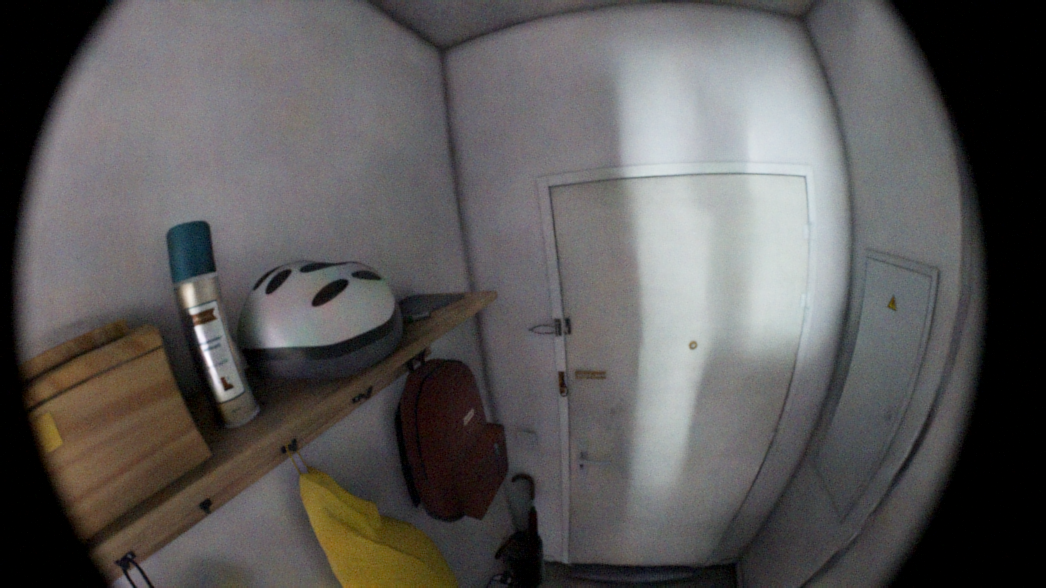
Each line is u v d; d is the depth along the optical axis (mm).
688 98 632
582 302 915
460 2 592
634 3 579
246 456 159
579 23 672
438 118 863
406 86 701
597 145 778
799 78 433
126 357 88
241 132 309
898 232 260
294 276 281
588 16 653
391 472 605
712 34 522
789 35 383
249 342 238
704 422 840
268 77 327
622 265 842
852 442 389
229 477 138
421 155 785
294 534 332
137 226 173
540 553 1086
